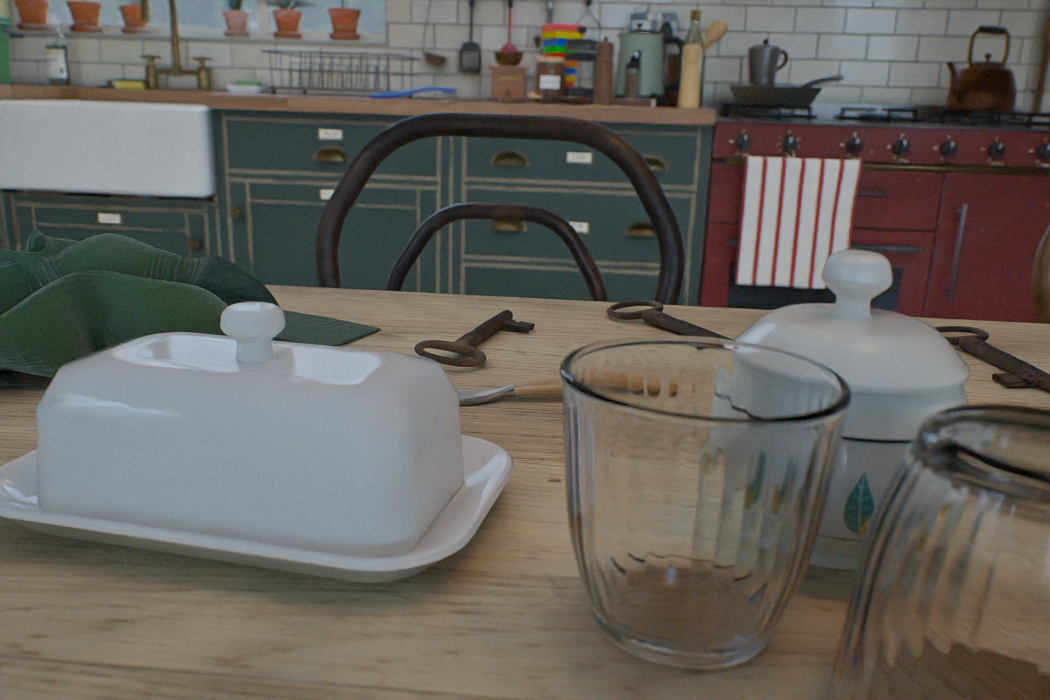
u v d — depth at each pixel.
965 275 2.482
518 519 0.356
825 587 0.313
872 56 2.905
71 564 0.313
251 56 3.091
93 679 0.253
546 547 0.335
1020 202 2.419
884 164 2.369
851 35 2.895
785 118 2.477
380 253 2.656
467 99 3.065
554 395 0.506
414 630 0.281
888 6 2.863
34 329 0.470
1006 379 0.548
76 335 0.490
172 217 2.680
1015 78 2.883
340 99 2.506
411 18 3.014
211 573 0.310
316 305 0.699
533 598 0.300
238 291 0.661
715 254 2.531
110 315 0.499
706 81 2.973
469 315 0.683
